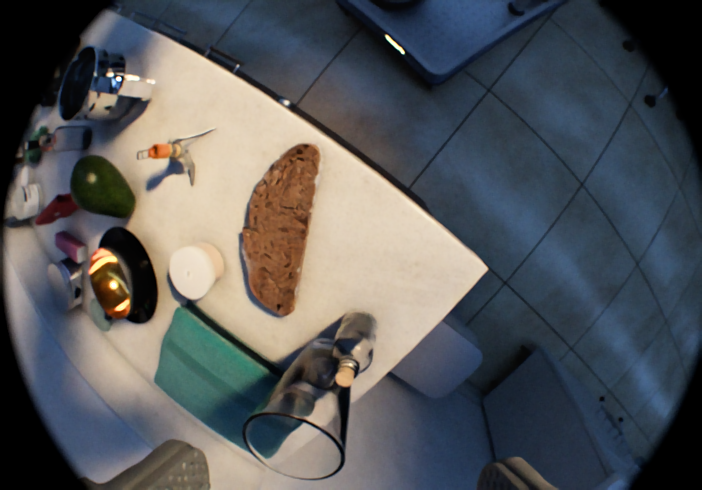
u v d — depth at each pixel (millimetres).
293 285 335
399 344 355
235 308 372
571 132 1017
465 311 1278
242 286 362
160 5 1044
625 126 948
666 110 851
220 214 342
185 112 315
